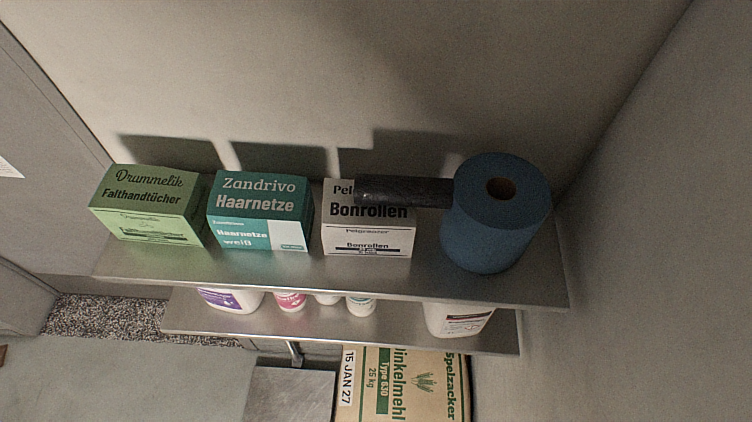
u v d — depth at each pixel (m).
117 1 0.762
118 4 0.766
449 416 1.915
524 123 0.929
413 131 0.970
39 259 2.356
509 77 0.833
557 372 1.099
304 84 0.881
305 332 1.324
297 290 0.998
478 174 0.910
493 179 0.910
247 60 0.844
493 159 0.930
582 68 0.806
